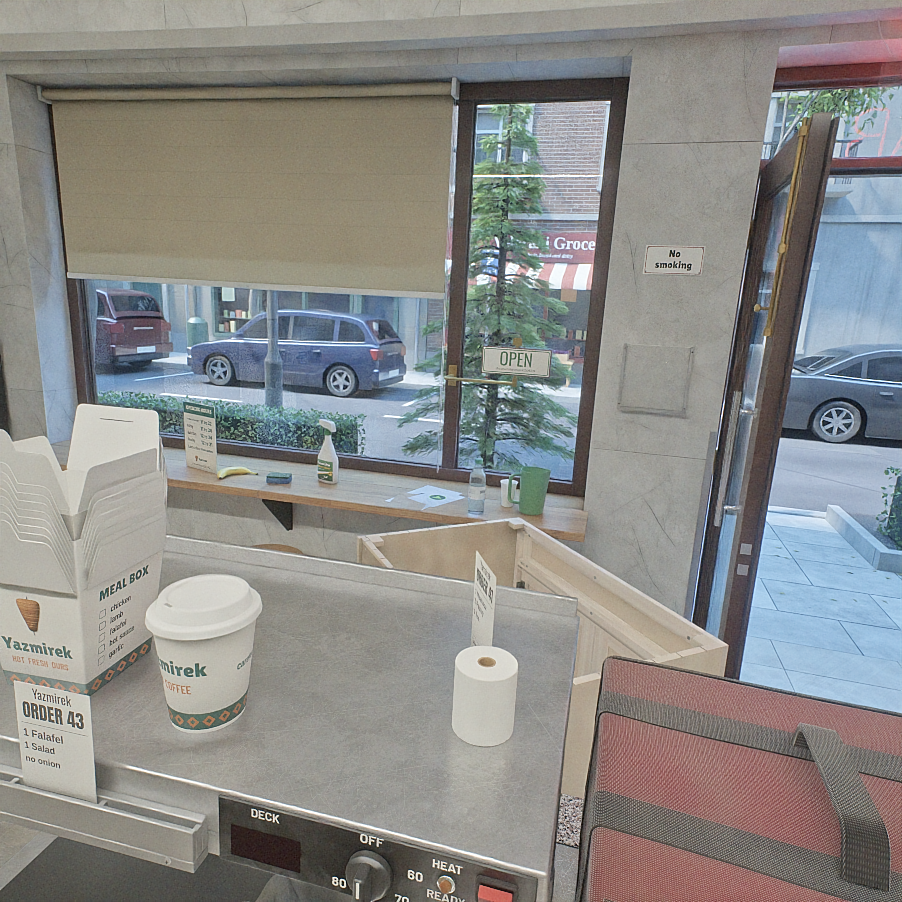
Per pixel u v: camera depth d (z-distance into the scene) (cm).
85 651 50.5
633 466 241.8
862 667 305.3
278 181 270.7
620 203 223.8
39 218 294.3
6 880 73.1
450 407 275.2
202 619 45.8
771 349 176.5
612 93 234.4
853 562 438.2
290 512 283.5
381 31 224.0
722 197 215.6
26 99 283.6
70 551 47.8
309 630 64.0
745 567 190.4
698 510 238.9
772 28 202.2
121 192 290.4
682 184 217.8
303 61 241.4
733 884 46.8
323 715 51.2
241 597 48.1
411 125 252.3
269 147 268.7
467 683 47.8
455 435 277.3
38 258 295.6
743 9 196.5
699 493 237.7
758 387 186.5
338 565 75.6
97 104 284.7
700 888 46.2
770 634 331.3
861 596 384.4
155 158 282.8
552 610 69.8
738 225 216.1
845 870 48.0
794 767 59.4
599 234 245.2
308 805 42.2
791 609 361.4
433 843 39.8
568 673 58.8
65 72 266.9
